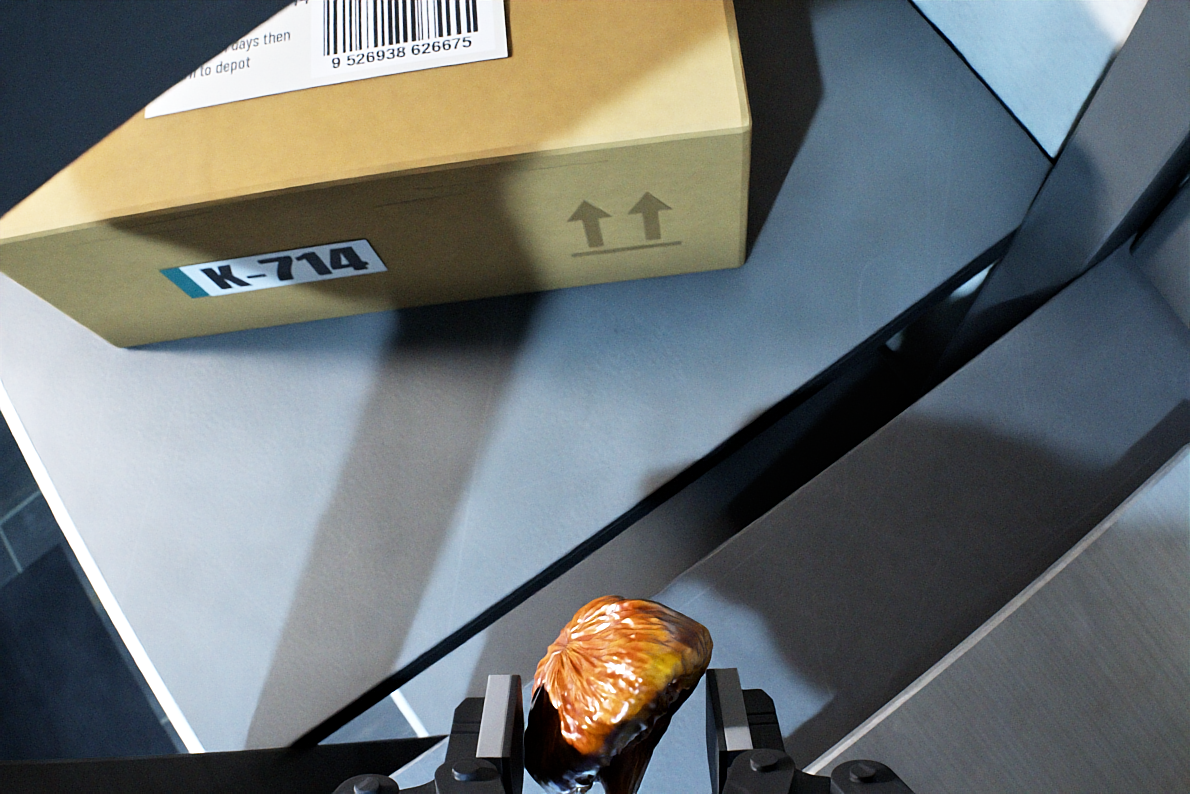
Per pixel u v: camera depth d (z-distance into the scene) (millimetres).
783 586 421
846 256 467
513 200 385
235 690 445
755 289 466
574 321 468
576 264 445
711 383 459
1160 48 309
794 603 419
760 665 416
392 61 363
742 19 492
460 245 416
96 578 460
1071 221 419
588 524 450
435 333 470
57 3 93
